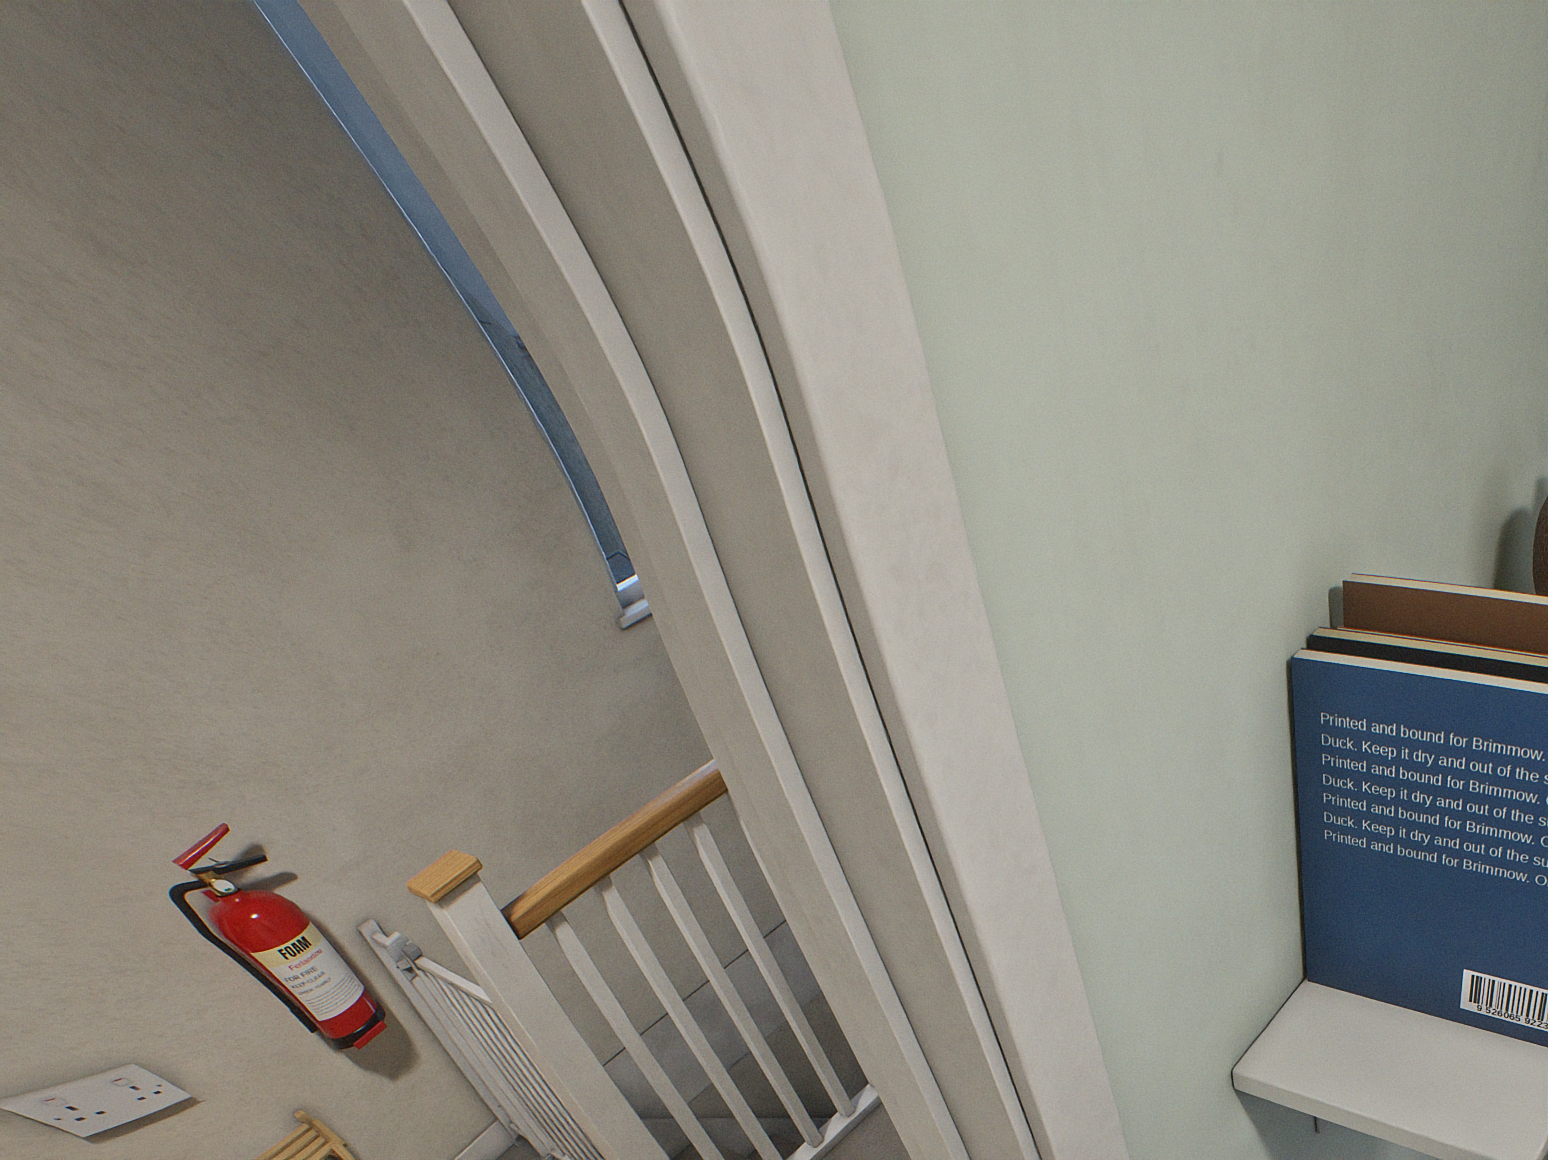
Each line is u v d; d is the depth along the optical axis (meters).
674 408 0.283
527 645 2.500
